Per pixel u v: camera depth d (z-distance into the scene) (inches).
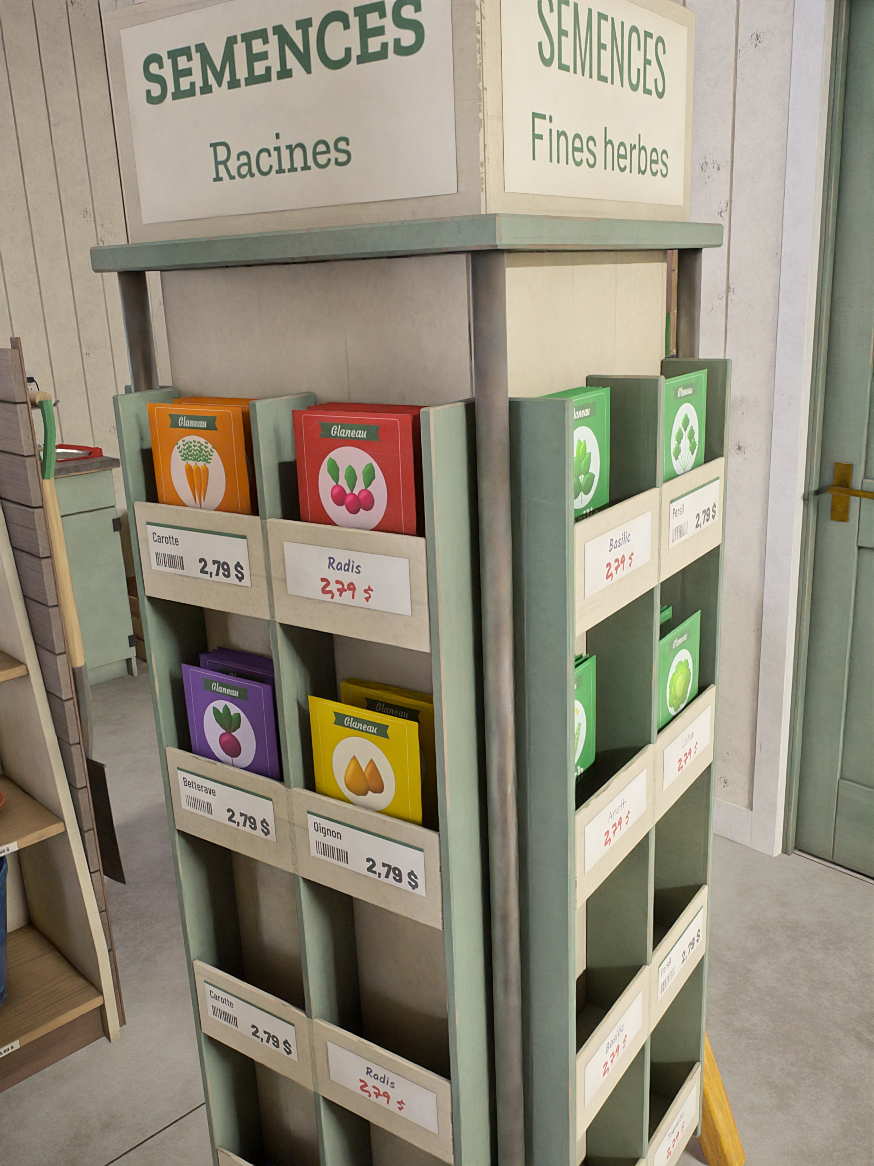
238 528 24.21
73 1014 81.81
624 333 26.92
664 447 25.86
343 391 23.85
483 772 23.79
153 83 24.06
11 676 78.09
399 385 22.90
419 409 21.86
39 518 73.63
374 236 20.83
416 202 20.88
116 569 158.32
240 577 24.59
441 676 21.84
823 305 91.15
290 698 25.03
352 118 21.21
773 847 106.61
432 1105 25.64
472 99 19.59
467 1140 25.56
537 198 21.53
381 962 28.35
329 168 21.86
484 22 19.17
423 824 25.12
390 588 21.98
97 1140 74.96
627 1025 28.24
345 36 20.79
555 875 24.02
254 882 30.69
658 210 26.55
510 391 22.56
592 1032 29.50
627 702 27.18
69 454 159.86
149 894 105.22
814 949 92.35
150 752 137.57
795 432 94.39
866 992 86.64
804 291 90.75
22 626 78.32
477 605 22.59
